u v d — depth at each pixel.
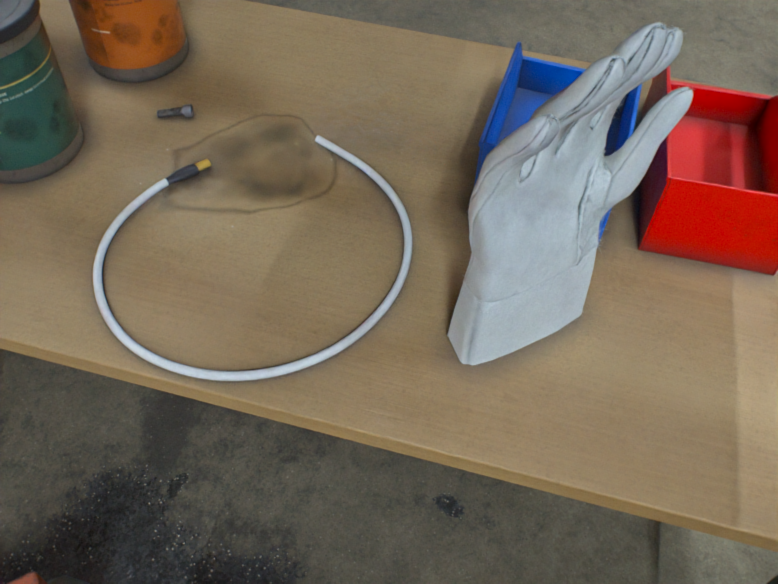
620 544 0.813
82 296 0.563
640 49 0.350
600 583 0.786
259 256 0.594
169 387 0.526
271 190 0.641
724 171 0.670
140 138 0.679
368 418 0.506
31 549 0.789
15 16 0.550
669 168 0.555
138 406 0.900
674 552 0.809
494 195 0.408
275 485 0.843
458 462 0.496
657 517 0.481
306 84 0.737
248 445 0.872
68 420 0.885
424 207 0.635
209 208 0.626
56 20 0.793
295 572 0.783
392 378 0.526
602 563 0.799
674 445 0.500
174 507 0.823
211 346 0.539
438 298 0.573
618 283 0.588
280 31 0.794
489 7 1.488
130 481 0.840
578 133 0.414
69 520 0.810
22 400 0.900
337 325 0.554
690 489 0.481
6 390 0.908
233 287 0.573
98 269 0.572
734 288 0.589
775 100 0.671
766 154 0.666
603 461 0.491
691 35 1.448
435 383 0.525
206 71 0.745
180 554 0.791
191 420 0.891
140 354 0.526
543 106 0.383
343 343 0.536
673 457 0.495
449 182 0.655
